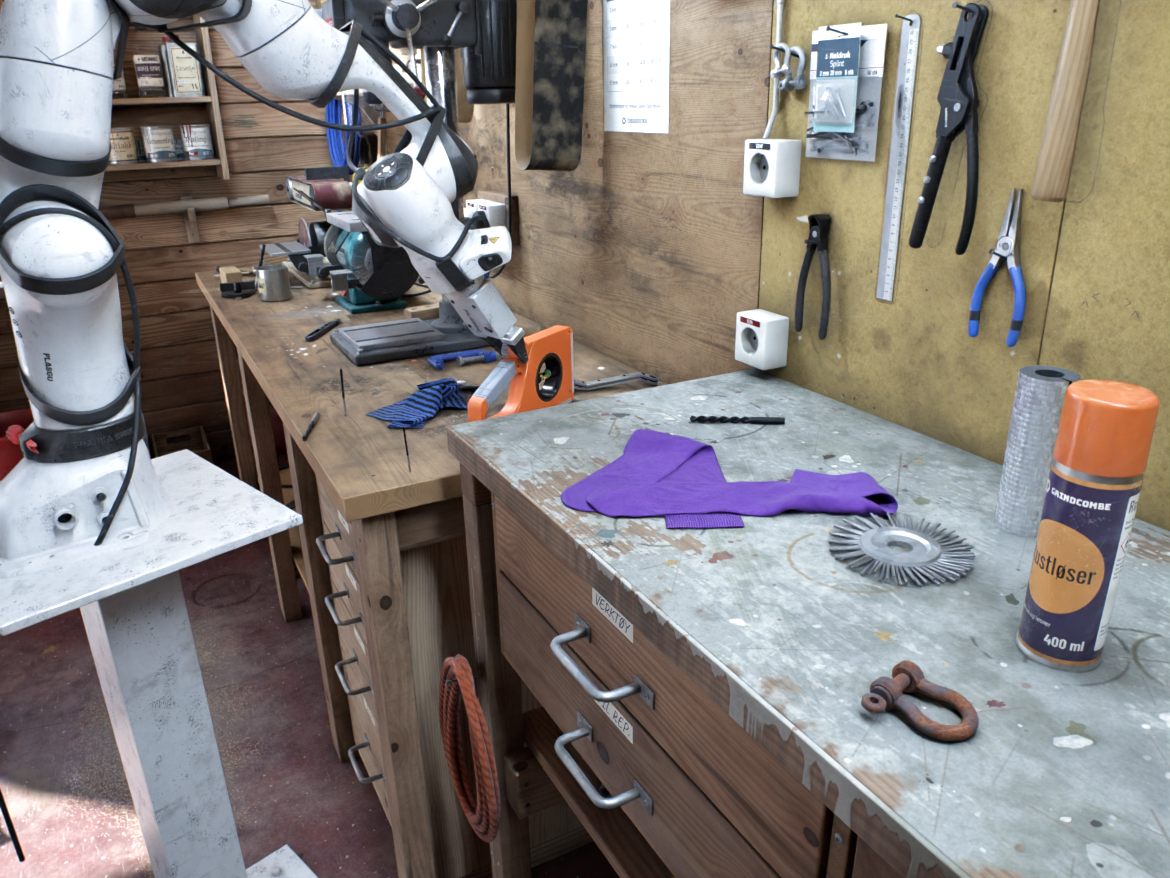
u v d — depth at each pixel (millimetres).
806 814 587
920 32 945
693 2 1280
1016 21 844
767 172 1172
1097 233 815
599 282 1696
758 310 1271
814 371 1201
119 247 909
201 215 3277
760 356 1233
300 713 2078
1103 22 771
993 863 459
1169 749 535
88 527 1003
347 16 1540
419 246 1130
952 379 997
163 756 1153
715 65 1264
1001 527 814
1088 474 564
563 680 942
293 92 1054
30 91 870
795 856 608
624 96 1491
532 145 1536
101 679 1155
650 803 800
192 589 2624
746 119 1227
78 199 937
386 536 1196
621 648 797
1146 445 553
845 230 1100
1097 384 576
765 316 1235
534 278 1959
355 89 1180
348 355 1728
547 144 1548
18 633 2412
